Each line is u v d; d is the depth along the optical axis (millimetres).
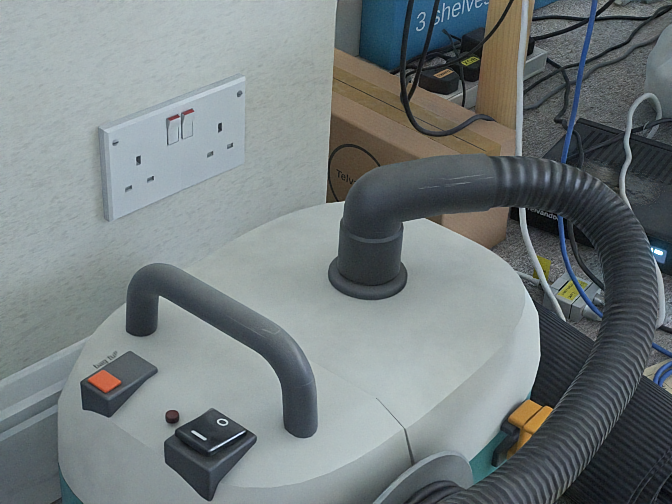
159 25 985
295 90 1135
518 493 745
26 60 909
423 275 953
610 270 907
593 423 801
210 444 768
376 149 1406
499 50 1452
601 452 1095
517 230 1517
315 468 787
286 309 910
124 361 840
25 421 1054
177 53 1012
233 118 1078
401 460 827
